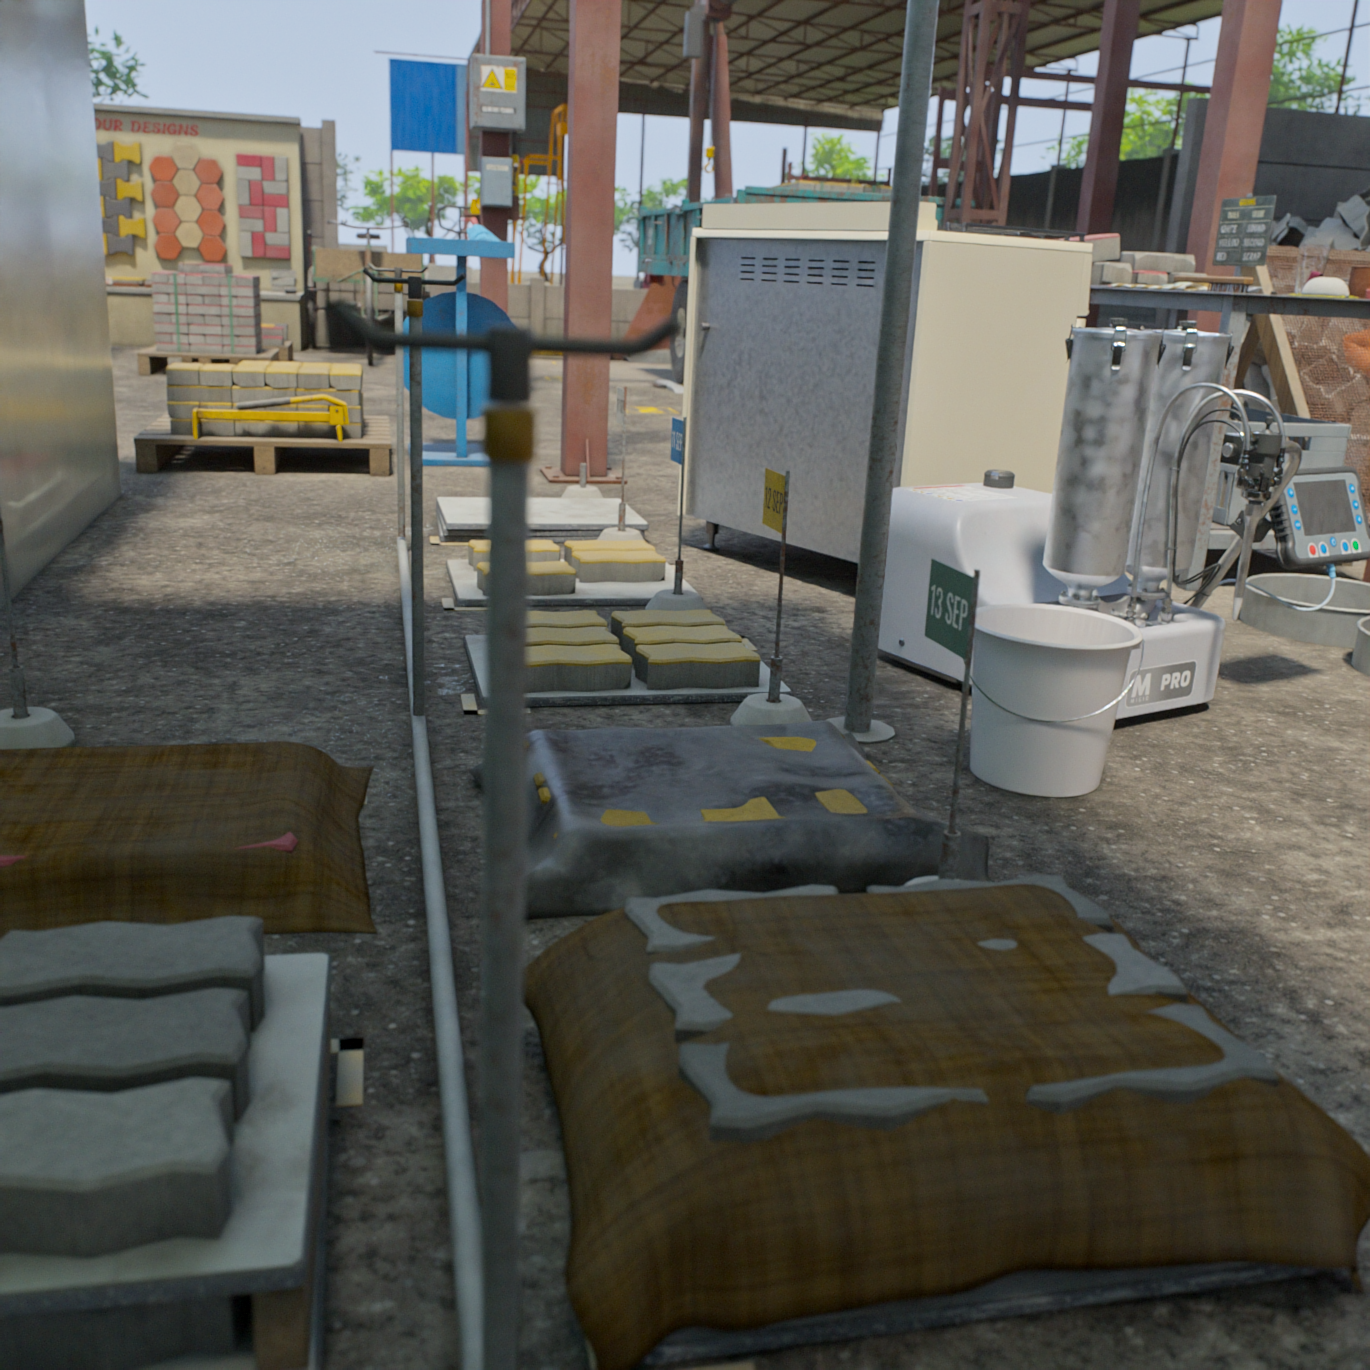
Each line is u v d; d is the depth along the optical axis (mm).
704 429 3854
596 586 3392
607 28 4716
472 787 2114
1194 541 2617
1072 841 2021
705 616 2904
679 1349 1015
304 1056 1166
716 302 3734
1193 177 8152
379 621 3046
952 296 3148
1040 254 3289
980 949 1284
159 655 2713
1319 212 8430
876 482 2311
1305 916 1813
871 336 3281
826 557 3982
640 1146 1038
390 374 9394
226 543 3770
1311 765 2403
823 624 3212
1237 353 3589
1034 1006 1185
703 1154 1005
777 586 3580
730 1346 1025
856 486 3394
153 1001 1127
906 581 2823
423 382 5359
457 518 3973
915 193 2177
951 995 1195
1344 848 2045
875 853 1800
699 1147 1011
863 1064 1073
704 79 11546
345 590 3310
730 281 3674
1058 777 2176
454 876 1806
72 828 1699
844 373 3373
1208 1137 1077
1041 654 2108
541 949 1626
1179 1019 1178
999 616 2323
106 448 4199
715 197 11895
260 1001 1209
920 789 2198
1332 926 1787
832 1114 1033
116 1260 922
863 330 3300
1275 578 3580
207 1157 938
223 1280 915
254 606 3121
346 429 5067
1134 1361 1044
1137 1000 1211
